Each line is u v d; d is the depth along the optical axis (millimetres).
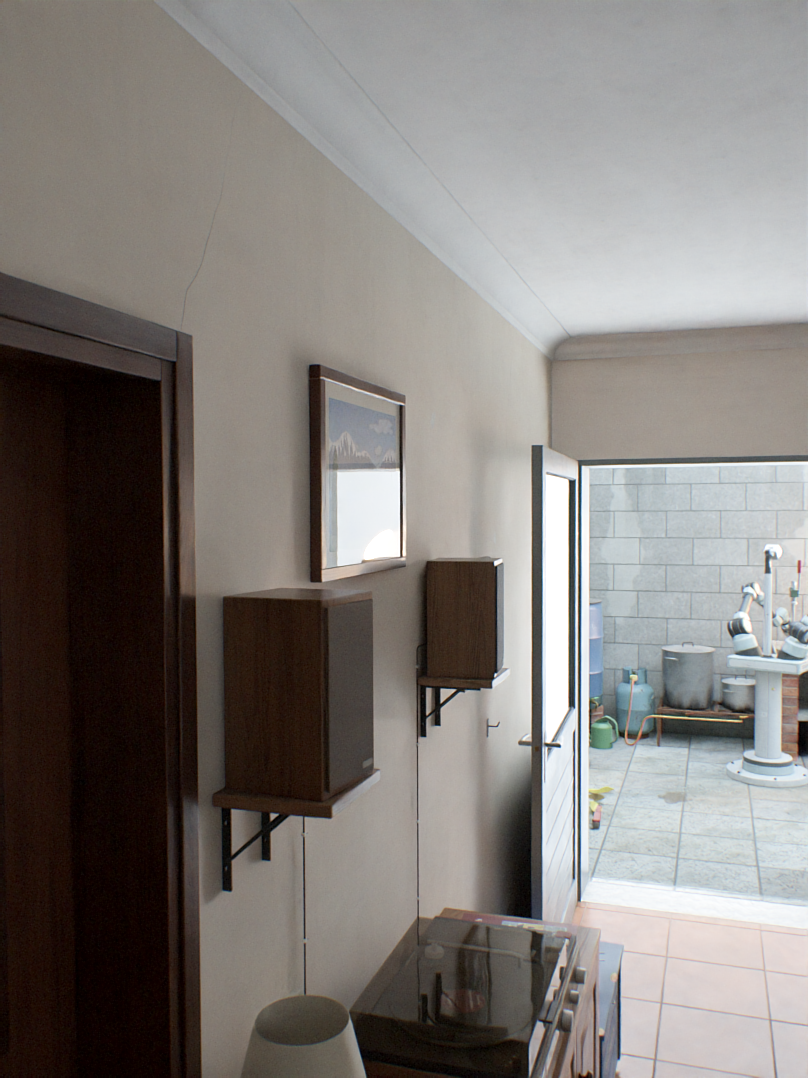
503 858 3442
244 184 1524
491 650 2382
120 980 1344
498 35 1542
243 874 1536
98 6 1162
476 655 2391
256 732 1428
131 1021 1340
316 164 1797
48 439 1305
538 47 1583
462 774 2872
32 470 1275
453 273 2736
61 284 1100
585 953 2389
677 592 7663
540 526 3228
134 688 1320
